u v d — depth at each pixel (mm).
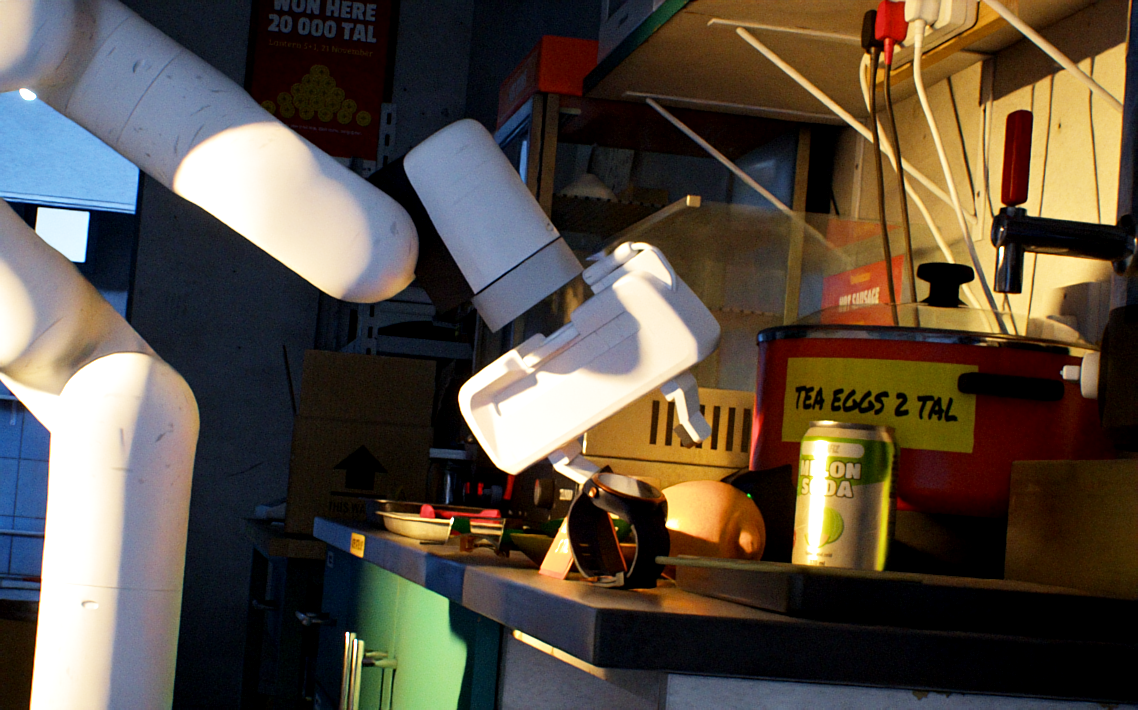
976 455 1494
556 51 2778
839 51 2368
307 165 1393
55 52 1373
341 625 2714
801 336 1555
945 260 2411
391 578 2178
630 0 2545
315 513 3364
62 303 1464
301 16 6881
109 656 1444
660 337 1423
